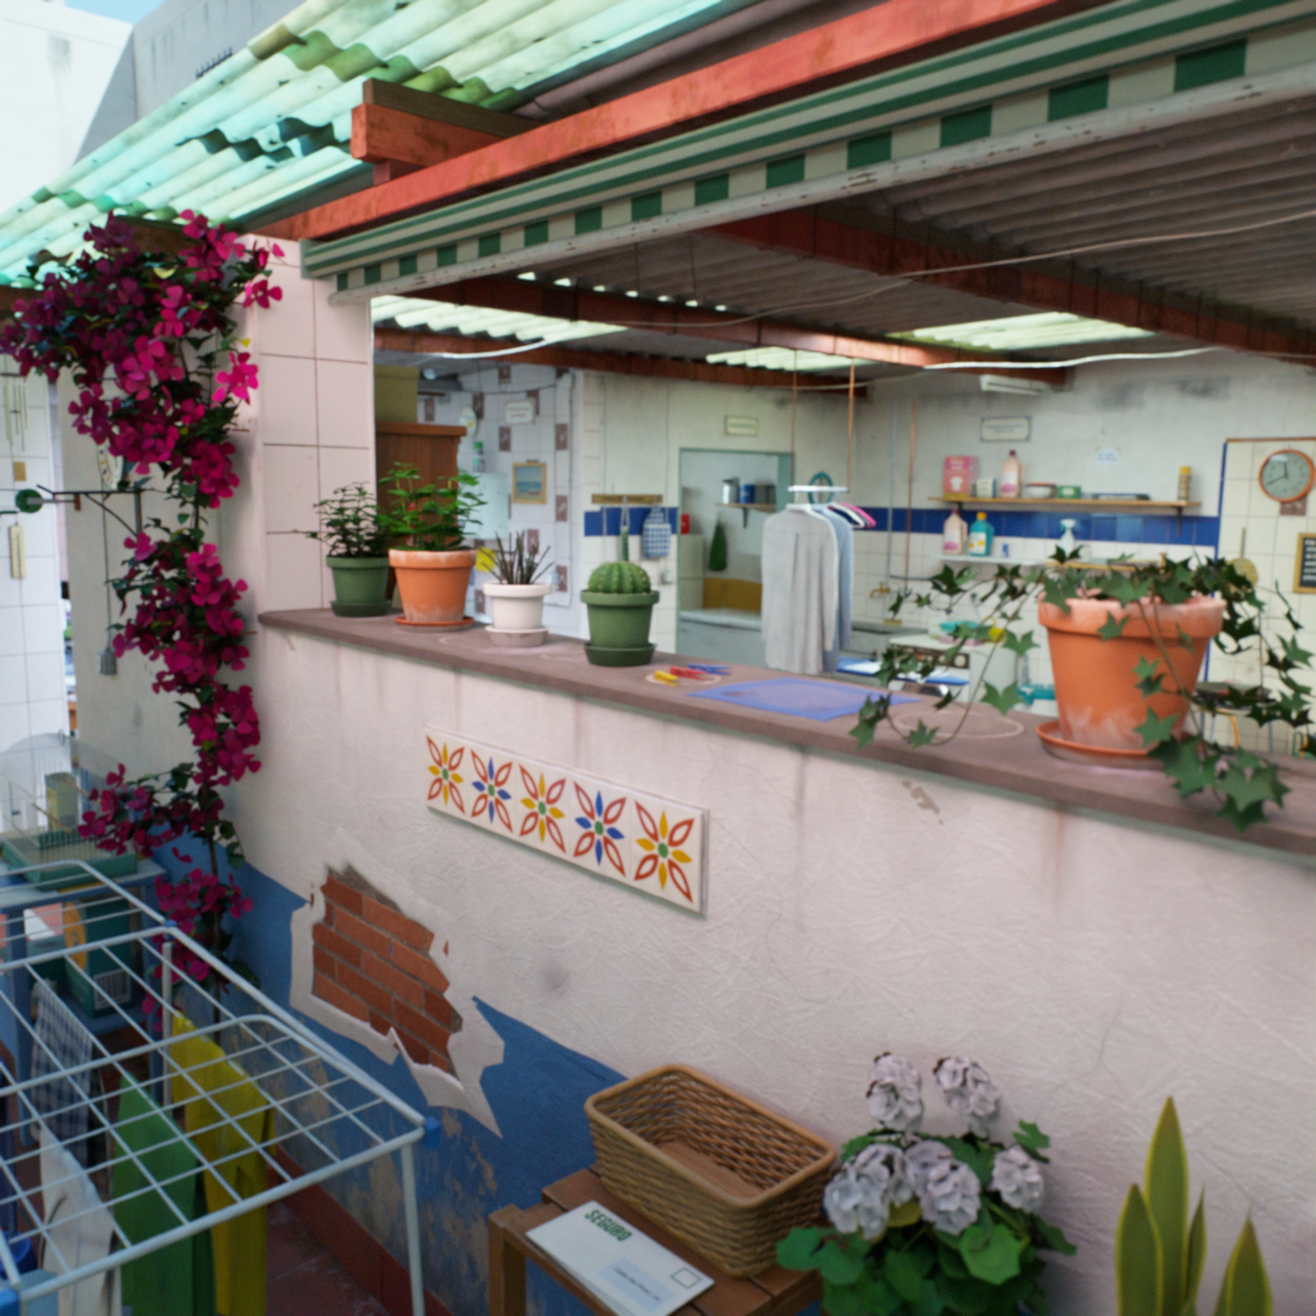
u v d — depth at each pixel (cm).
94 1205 146.6
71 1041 197.8
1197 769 111.7
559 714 191.0
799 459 798.0
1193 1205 118.9
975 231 372.9
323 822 258.9
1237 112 262.8
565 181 194.1
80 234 386.6
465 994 219.9
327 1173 153.7
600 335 618.8
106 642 359.2
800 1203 147.0
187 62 1063.1
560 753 191.8
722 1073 169.5
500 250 220.3
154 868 334.5
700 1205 144.9
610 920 185.8
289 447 272.2
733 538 934.8
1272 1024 111.6
